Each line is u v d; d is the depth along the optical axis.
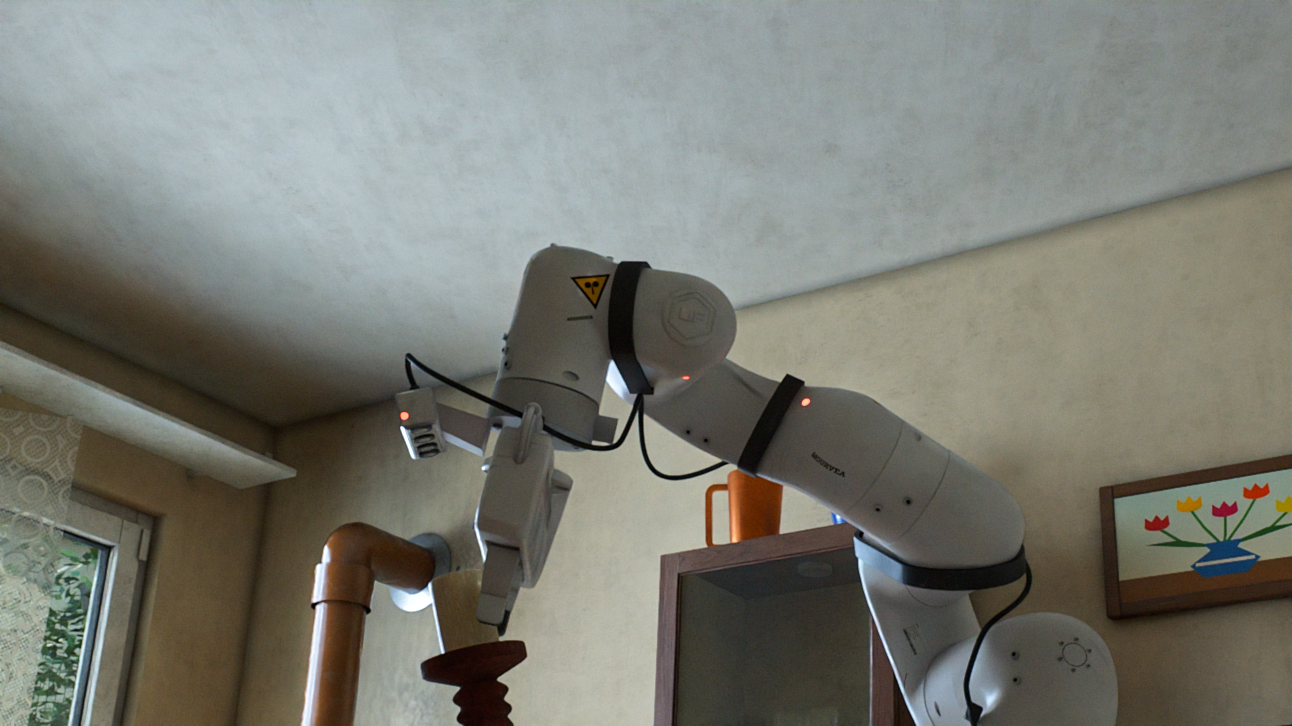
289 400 4.864
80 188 3.843
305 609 4.719
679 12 3.174
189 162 3.723
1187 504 3.413
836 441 1.291
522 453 1.161
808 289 4.134
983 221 3.811
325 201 3.850
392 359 4.589
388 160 3.682
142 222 3.971
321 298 4.283
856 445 1.288
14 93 3.508
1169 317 3.598
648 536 4.154
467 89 3.428
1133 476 3.519
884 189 3.706
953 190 3.698
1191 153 3.529
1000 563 1.310
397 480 4.696
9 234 4.050
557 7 3.175
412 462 4.688
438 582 1.221
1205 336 3.538
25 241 4.078
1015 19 3.151
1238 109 3.381
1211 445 3.450
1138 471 3.517
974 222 3.816
